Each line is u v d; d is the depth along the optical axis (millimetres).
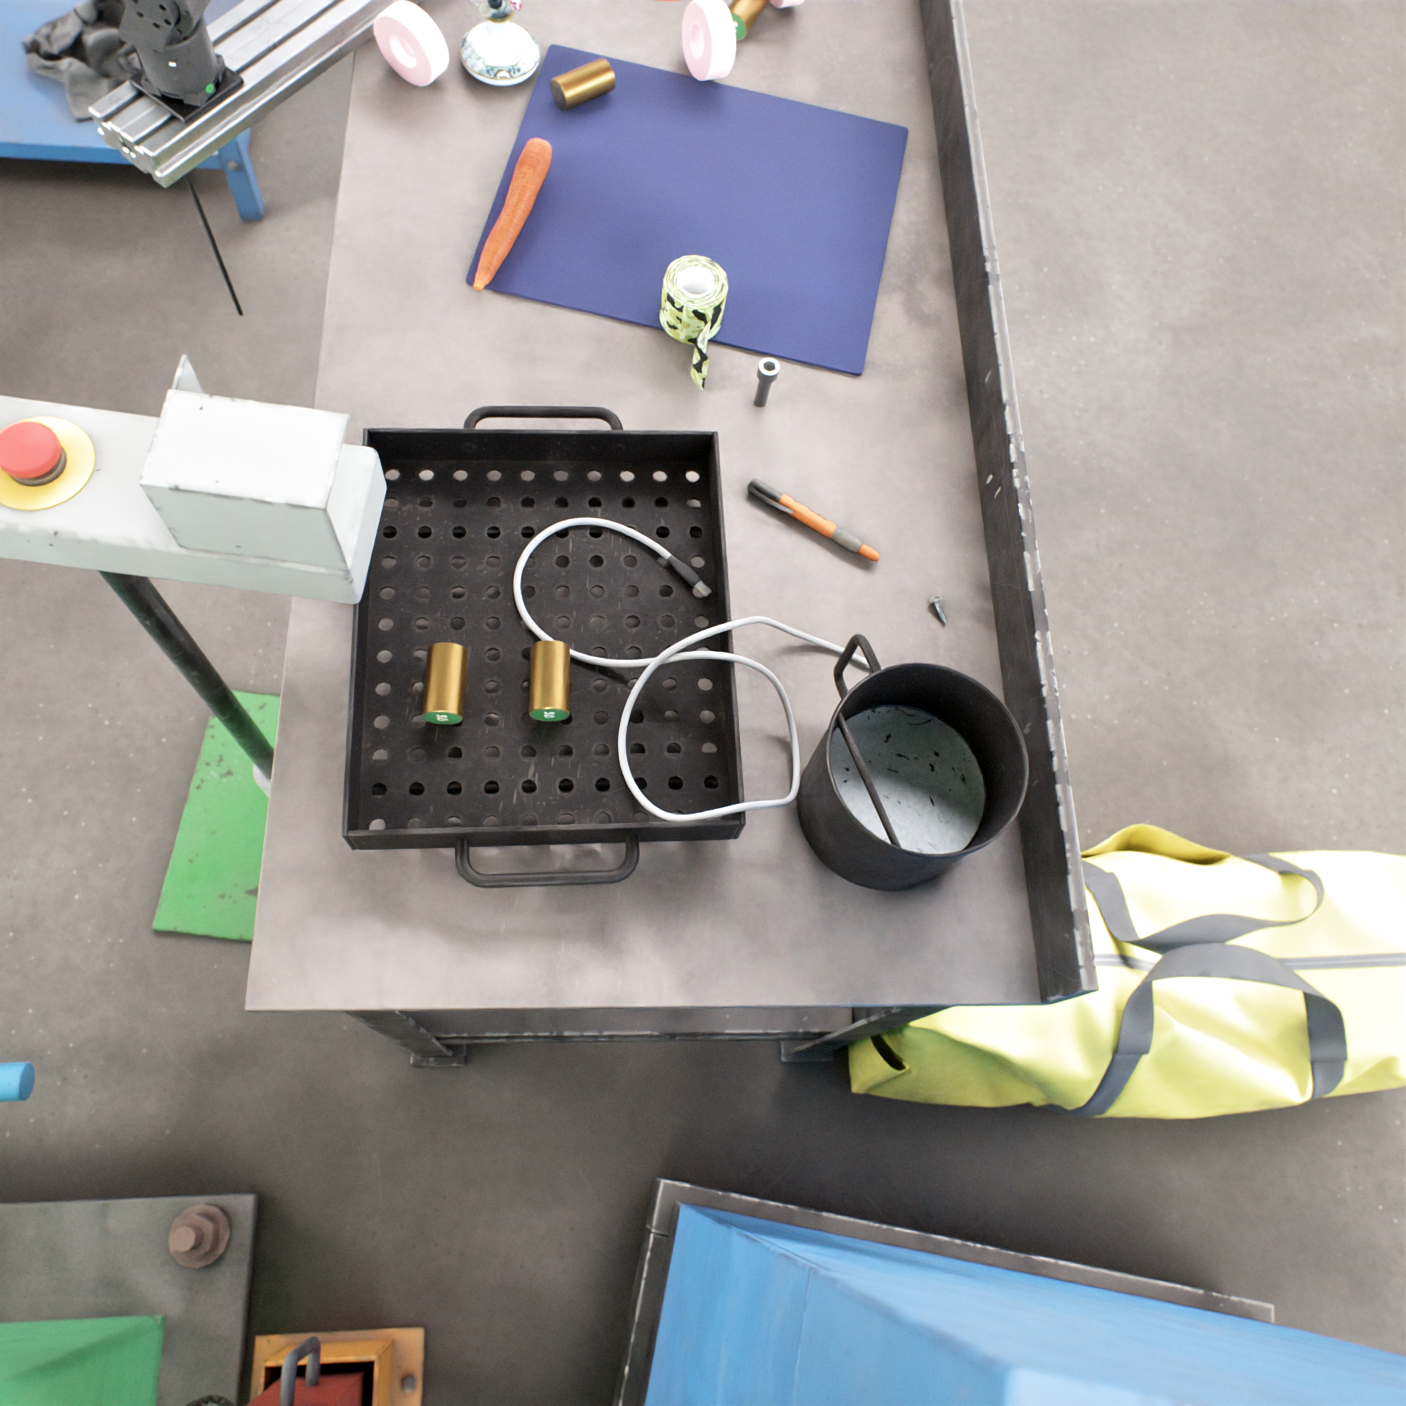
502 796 887
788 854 910
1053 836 869
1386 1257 1608
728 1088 1606
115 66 1947
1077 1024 1372
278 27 1110
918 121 1199
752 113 1177
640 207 1120
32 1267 1432
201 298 1982
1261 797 1838
